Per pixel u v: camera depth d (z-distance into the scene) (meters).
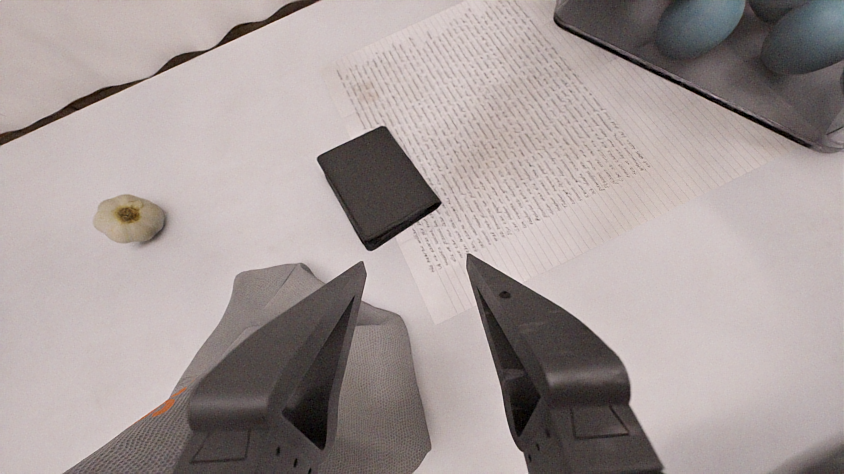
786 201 0.238
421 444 0.195
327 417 0.095
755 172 0.246
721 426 0.202
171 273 0.277
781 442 0.196
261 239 0.277
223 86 0.335
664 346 0.219
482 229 0.257
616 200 0.252
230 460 0.062
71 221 0.306
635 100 0.276
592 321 0.228
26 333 0.276
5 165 0.337
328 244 0.269
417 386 0.217
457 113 0.292
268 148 0.305
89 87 0.349
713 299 0.224
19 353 0.271
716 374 0.210
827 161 0.243
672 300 0.226
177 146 0.318
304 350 0.080
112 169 0.319
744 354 0.212
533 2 0.321
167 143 0.321
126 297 0.275
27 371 0.266
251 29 0.470
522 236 0.252
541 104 0.285
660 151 0.260
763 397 0.204
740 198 0.242
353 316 0.121
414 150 0.286
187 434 0.142
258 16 0.353
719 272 0.228
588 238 0.246
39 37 0.291
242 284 0.250
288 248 0.272
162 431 0.137
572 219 0.251
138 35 0.322
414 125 0.294
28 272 0.294
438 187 0.273
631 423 0.062
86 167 0.324
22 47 0.295
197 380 0.190
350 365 0.206
